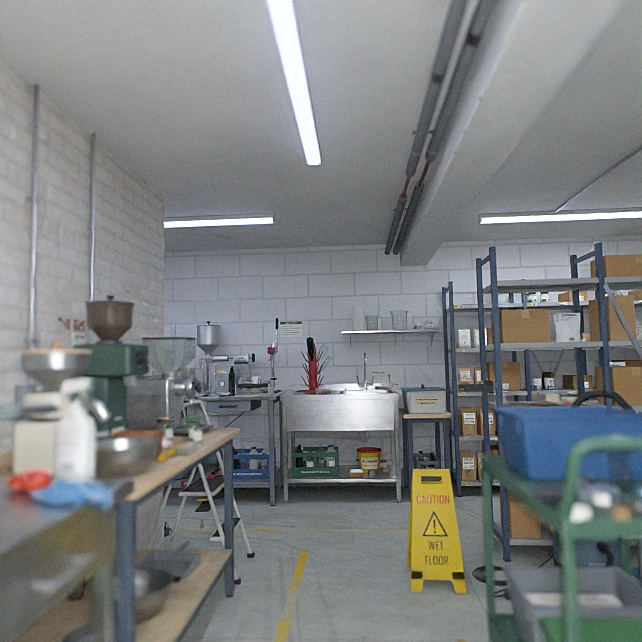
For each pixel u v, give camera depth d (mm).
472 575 2782
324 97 2167
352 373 4882
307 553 3149
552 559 2977
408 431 4260
